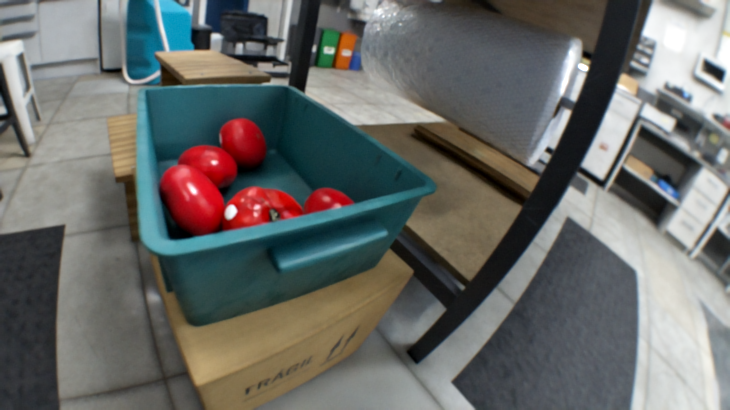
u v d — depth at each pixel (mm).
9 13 1371
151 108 467
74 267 557
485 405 387
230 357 244
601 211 1265
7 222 601
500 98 428
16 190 721
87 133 1133
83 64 1971
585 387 360
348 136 421
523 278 721
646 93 1317
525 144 415
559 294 651
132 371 401
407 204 295
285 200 360
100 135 1134
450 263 456
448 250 486
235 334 268
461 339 539
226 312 265
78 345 407
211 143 555
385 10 645
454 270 448
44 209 687
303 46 712
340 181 443
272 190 371
